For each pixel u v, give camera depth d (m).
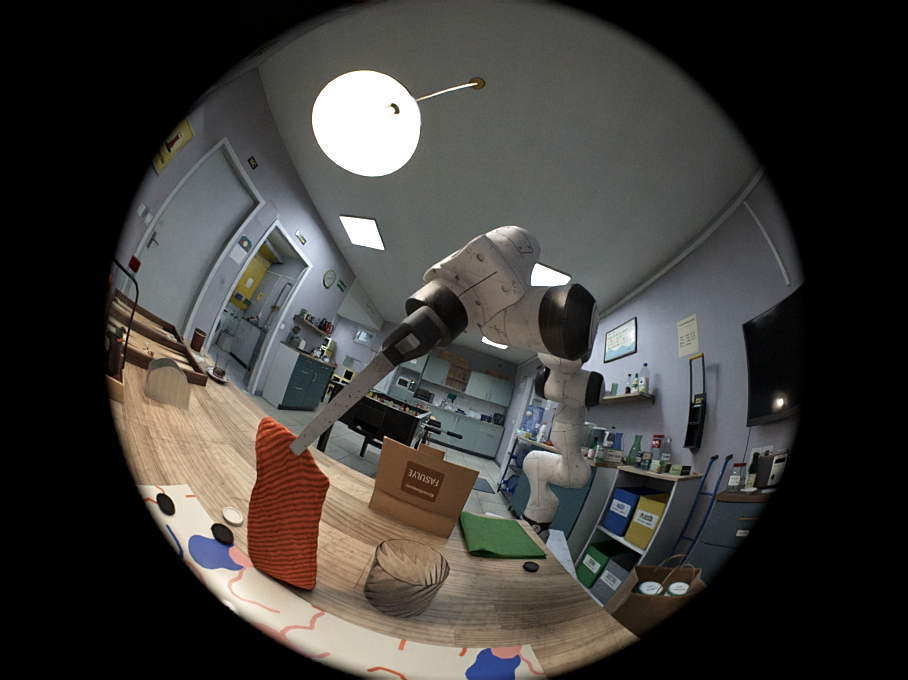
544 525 0.510
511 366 6.104
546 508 0.537
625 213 1.197
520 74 0.550
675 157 0.524
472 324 0.240
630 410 1.453
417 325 0.151
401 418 1.374
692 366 0.896
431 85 0.742
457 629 0.075
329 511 0.249
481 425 5.039
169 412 0.117
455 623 0.086
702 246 0.832
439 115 0.988
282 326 2.477
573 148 0.942
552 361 0.443
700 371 0.808
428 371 5.628
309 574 0.080
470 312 0.220
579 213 1.431
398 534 0.268
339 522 0.233
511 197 1.562
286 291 3.799
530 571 0.208
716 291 0.718
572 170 1.108
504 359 6.040
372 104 0.343
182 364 0.268
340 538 0.194
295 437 0.141
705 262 0.819
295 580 0.066
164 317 0.624
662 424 1.027
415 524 0.309
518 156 1.176
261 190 1.297
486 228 2.008
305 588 0.067
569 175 1.158
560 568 0.212
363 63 0.498
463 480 0.311
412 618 0.085
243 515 0.113
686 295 1.053
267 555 0.068
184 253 0.710
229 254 1.271
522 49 0.353
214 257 1.121
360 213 2.253
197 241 0.825
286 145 1.205
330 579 0.105
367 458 2.287
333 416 0.154
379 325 6.083
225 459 0.181
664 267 1.355
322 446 1.278
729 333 0.583
